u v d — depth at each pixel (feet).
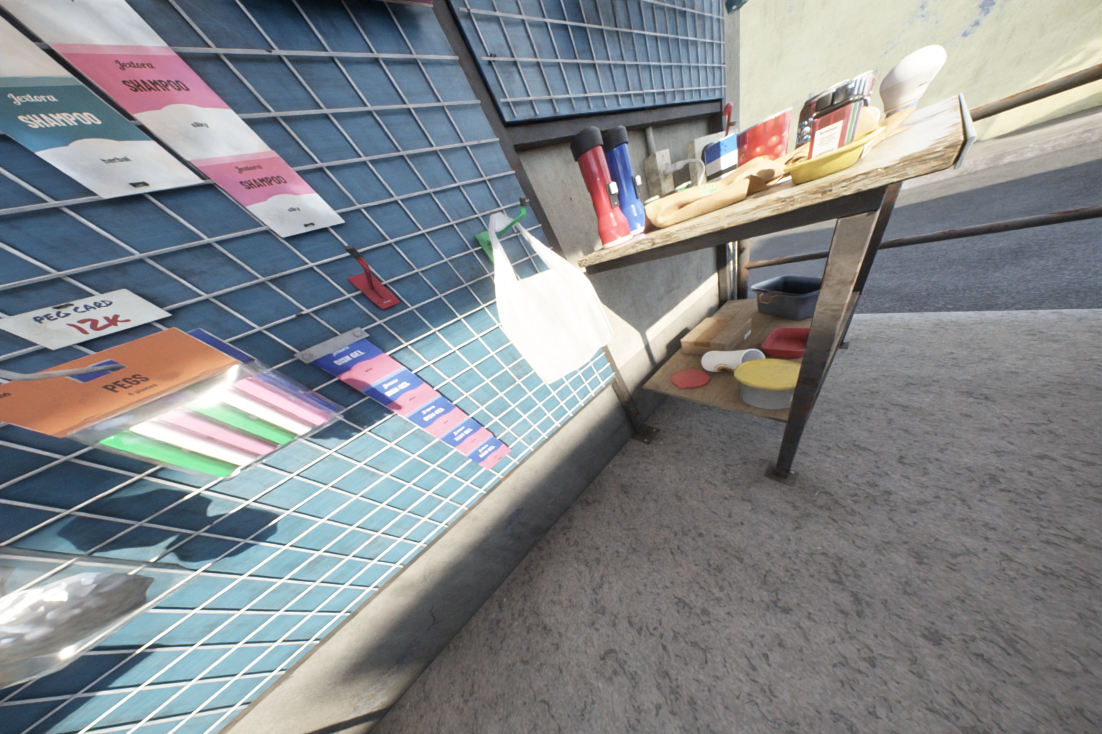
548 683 1.614
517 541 2.215
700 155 2.035
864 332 3.179
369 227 0.954
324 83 0.798
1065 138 5.532
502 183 1.223
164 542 0.827
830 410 2.471
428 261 1.107
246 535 0.952
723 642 1.495
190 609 0.906
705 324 2.764
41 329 0.604
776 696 1.284
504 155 1.196
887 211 2.108
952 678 1.161
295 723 1.388
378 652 1.608
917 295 3.402
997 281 3.093
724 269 3.408
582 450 2.502
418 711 1.726
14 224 0.568
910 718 1.120
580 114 1.406
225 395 0.628
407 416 1.191
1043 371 2.081
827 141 0.758
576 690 1.546
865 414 2.315
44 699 0.749
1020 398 1.981
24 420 0.494
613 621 1.750
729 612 1.587
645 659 1.550
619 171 1.363
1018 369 2.164
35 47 0.527
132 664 0.850
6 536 0.654
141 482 0.768
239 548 0.949
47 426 0.510
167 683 0.917
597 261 1.486
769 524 1.889
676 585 1.789
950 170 6.644
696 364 2.566
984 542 1.454
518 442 1.724
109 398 0.545
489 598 2.164
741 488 2.170
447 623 1.928
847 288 0.902
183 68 0.633
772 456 2.302
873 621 1.367
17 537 0.652
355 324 1.000
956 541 1.495
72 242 0.613
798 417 1.503
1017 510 1.510
